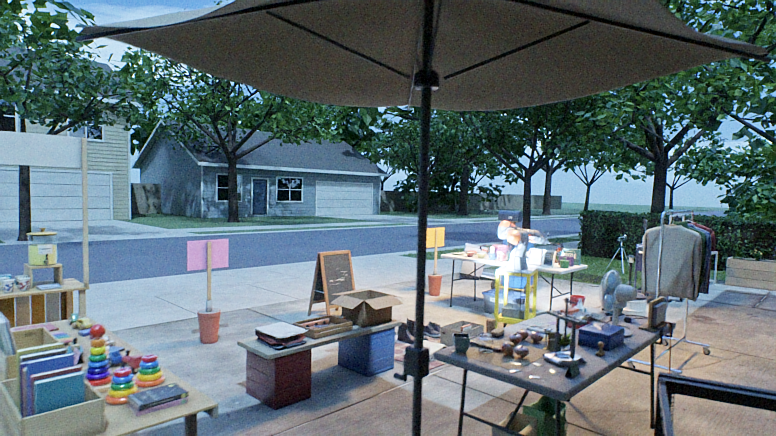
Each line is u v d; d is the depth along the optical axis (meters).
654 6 1.228
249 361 3.773
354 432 3.245
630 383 4.227
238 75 2.244
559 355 2.597
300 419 3.411
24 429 1.537
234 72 2.221
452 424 3.393
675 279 4.564
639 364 4.718
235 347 4.924
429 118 1.906
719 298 8.009
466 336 2.713
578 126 12.644
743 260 9.093
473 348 2.734
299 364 3.672
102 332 2.046
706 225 11.362
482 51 2.257
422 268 1.938
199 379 4.078
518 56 2.217
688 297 4.490
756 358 4.987
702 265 4.609
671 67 2.100
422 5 2.064
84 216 3.897
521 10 1.982
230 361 4.522
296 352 3.627
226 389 3.889
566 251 6.255
